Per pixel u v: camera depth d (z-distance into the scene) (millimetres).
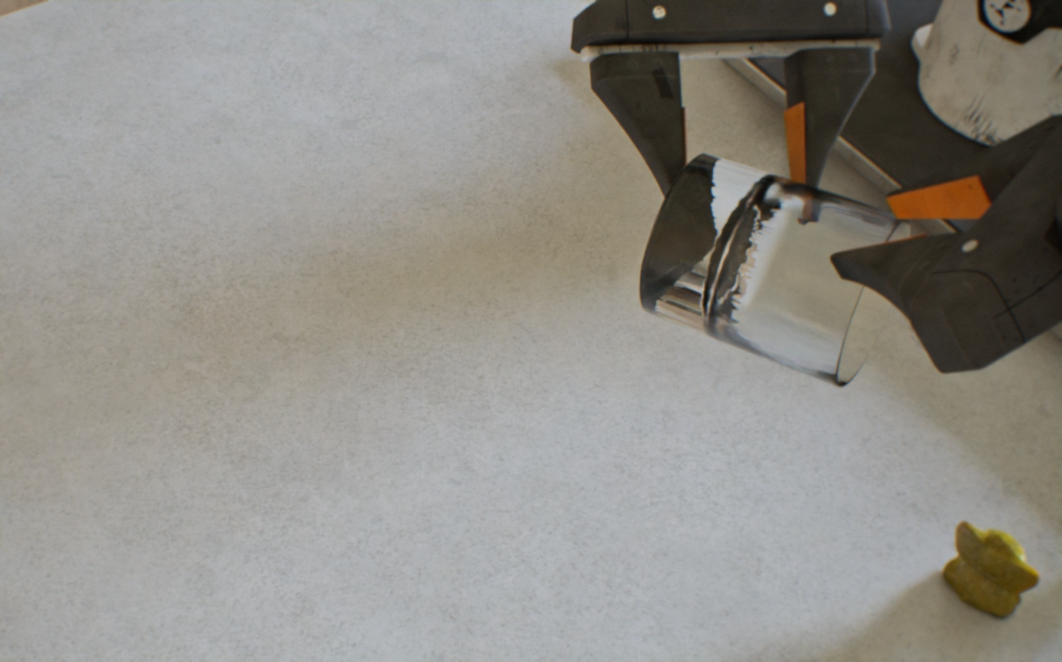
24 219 1299
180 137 1364
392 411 1179
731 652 1055
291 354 1212
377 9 1478
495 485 1138
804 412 1184
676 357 1216
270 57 1433
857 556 1104
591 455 1156
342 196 1321
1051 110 1273
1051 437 1172
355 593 1079
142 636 1056
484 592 1081
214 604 1072
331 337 1224
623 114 803
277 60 1430
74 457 1148
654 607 1076
